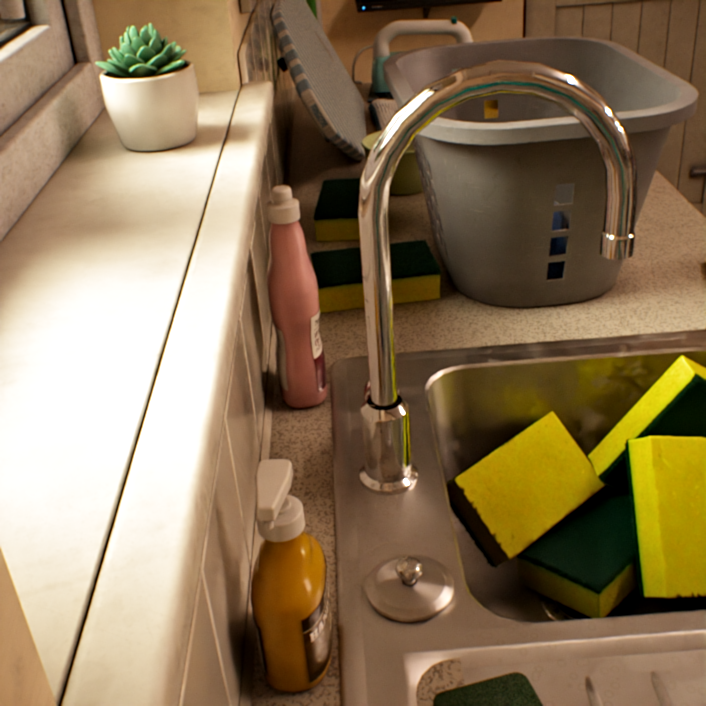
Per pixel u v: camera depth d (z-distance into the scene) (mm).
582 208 987
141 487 380
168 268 575
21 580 336
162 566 337
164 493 375
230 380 683
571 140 932
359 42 2614
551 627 644
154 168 757
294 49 1406
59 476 390
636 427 922
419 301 1106
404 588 675
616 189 668
